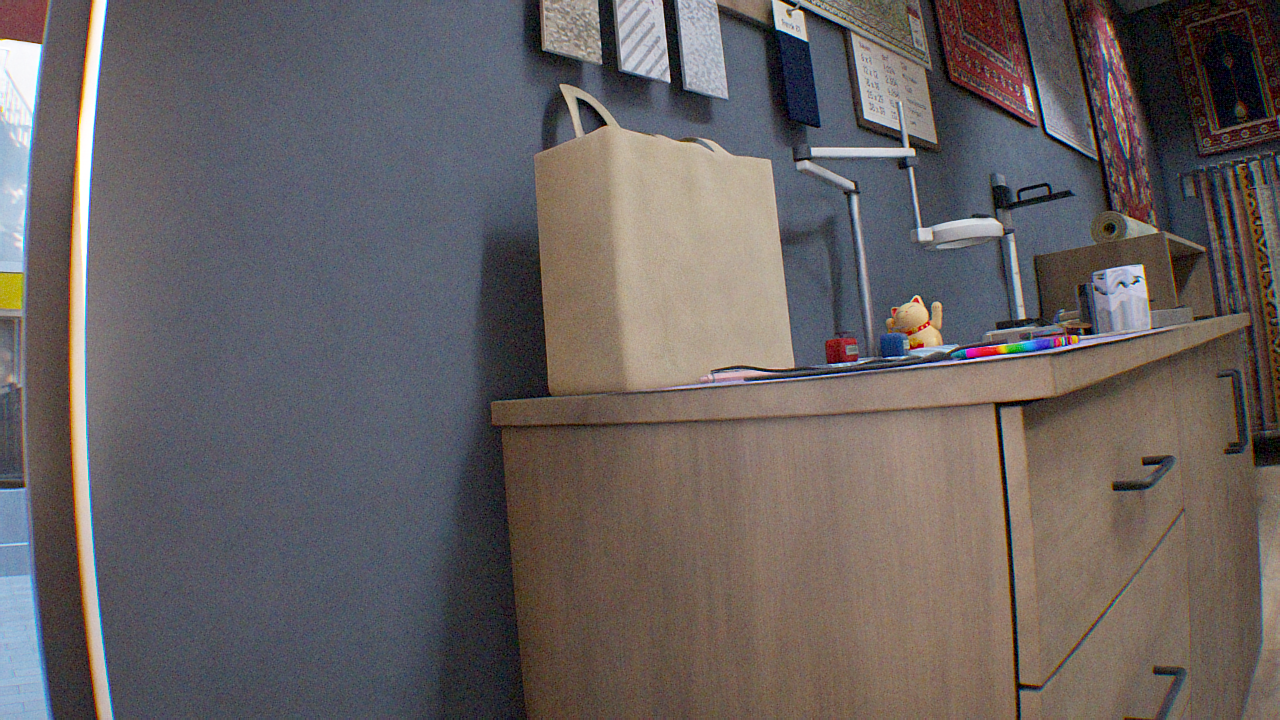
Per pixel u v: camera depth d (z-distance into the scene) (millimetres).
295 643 785
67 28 839
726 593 713
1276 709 1399
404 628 877
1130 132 4220
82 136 801
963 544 562
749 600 695
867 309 1582
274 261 859
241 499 781
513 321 1075
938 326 1422
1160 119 4949
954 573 564
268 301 845
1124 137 4046
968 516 562
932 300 1970
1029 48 2992
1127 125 4189
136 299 745
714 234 1026
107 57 758
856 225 1611
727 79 1519
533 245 1122
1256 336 3959
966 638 551
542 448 912
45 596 715
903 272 1882
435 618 907
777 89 1636
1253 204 4033
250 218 847
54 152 812
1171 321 1371
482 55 1119
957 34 2398
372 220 955
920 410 597
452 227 1034
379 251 954
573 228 976
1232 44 4589
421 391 959
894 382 604
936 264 2023
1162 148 4933
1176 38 4860
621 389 897
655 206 970
